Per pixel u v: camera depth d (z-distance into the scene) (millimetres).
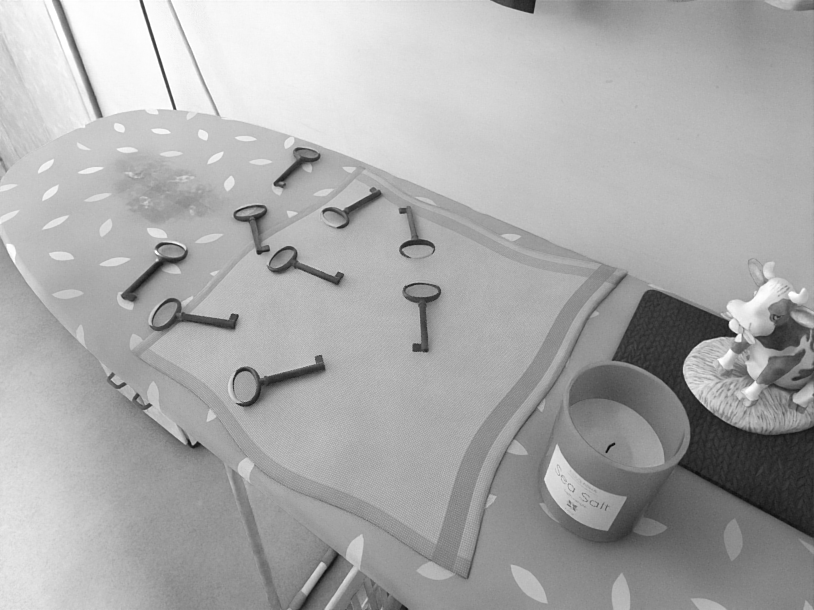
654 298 494
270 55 867
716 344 441
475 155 744
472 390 431
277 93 905
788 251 579
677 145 586
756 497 371
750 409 402
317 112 875
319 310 487
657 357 450
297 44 821
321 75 827
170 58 1023
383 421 412
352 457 392
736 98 531
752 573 342
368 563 347
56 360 1596
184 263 527
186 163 641
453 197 807
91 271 519
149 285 507
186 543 1252
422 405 422
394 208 584
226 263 526
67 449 1407
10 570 1212
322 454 394
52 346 1631
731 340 444
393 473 384
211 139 676
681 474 386
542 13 592
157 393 429
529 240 553
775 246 584
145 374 441
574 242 728
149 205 587
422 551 349
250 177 623
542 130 667
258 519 1290
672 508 370
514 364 448
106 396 1515
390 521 361
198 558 1231
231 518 1291
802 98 501
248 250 539
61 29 1163
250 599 1175
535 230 754
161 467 1376
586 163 657
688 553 350
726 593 335
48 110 1473
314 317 482
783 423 397
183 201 592
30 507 1306
